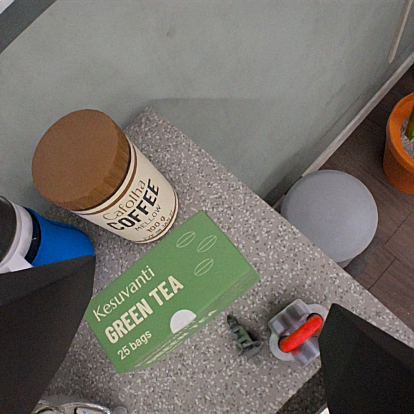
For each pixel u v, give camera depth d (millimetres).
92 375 331
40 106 325
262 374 295
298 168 1117
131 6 320
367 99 1187
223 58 478
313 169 1221
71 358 342
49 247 292
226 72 505
